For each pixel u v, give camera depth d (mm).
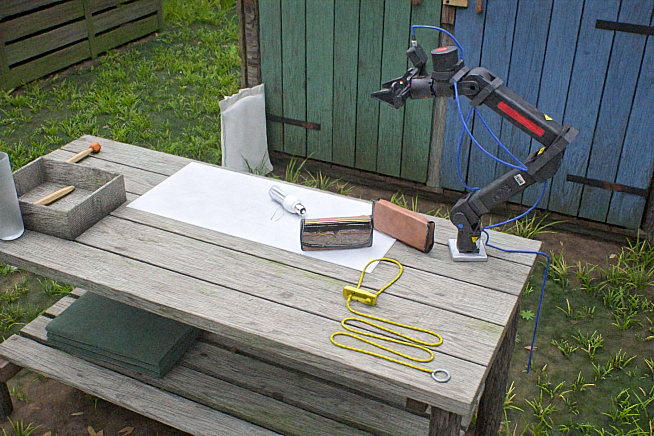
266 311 1760
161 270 1904
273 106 3874
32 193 2234
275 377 2261
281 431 2087
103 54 5770
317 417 2120
